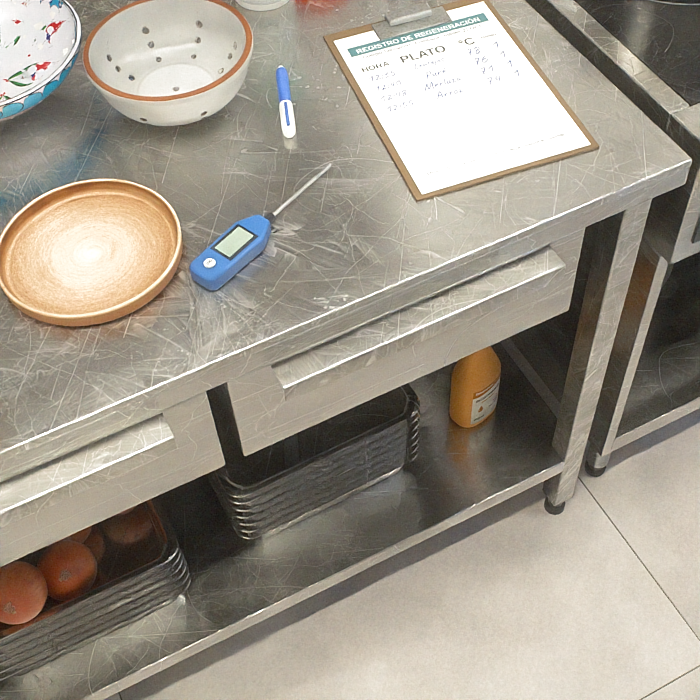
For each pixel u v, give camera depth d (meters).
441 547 1.849
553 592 1.789
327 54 1.315
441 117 1.228
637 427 1.758
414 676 1.713
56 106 1.278
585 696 1.681
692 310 1.903
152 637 1.564
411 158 1.188
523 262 1.155
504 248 1.125
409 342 1.115
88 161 1.216
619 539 1.843
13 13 1.315
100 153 1.223
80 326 1.067
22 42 1.314
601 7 1.348
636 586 1.789
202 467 1.165
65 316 1.048
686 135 1.209
